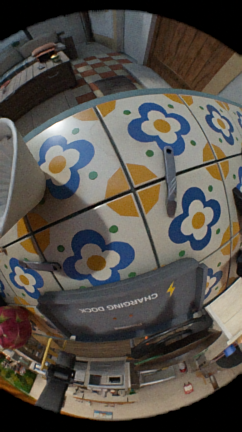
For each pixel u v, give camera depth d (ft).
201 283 0.359
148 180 0.398
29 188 0.245
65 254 0.442
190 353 0.711
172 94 0.333
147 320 0.426
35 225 0.431
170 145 0.375
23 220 0.432
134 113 0.365
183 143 0.371
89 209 0.430
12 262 0.464
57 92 2.516
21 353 1.500
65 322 0.449
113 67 2.372
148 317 0.423
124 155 0.391
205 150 0.367
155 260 0.434
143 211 0.414
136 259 0.434
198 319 0.830
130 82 2.492
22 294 0.493
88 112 0.369
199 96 0.327
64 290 0.454
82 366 3.553
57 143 0.389
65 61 1.241
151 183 0.411
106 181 0.404
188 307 0.413
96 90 2.629
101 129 0.380
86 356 4.480
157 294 0.402
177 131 0.365
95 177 0.402
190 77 1.268
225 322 0.903
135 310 0.417
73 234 0.431
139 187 0.415
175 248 0.424
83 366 3.558
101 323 0.436
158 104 0.351
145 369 0.679
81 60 2.253
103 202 0.425
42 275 0.463
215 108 0.317
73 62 2.276
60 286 0.471
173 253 0.427
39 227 0.431
